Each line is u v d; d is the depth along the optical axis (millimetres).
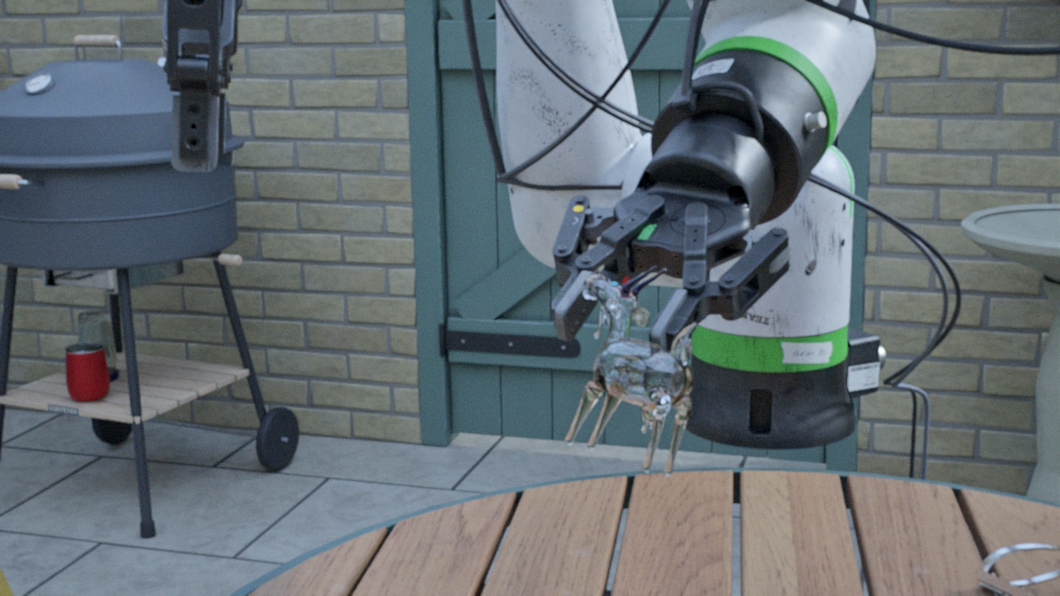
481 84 1158
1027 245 2318
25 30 3396
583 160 1160
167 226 2757
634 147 1182
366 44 3142
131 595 2547
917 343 2929
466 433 3325
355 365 3339
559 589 882
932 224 2864
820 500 1023
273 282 3353
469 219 3192
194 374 3089
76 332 3558
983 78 2768
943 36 2770
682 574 901
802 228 1099
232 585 2580
